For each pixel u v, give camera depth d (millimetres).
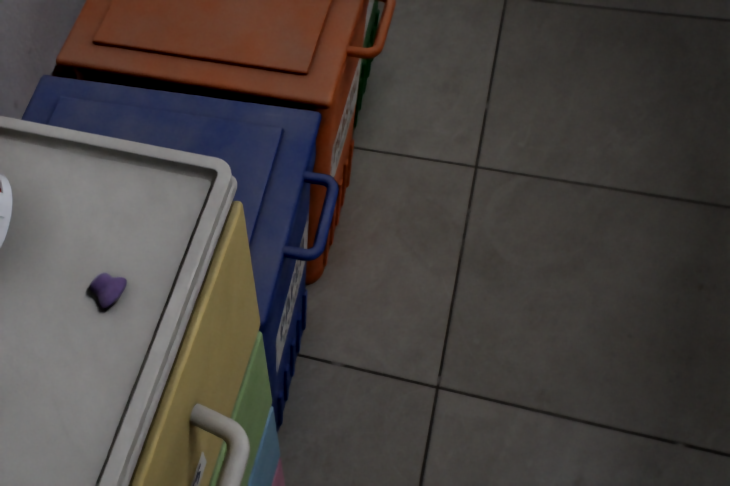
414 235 1327
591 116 1391
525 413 1159
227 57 926
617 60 1442
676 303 1206
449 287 1272
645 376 1160
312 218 1121
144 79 948
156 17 975
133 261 451
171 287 440
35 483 396
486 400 1176
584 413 1146
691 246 1247
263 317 765
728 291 1204
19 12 1069
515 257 1281
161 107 912
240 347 574
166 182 475
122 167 485
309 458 1172
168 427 435
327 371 1233
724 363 1152
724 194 1282
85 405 413
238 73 920
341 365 1236
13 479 399
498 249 1293
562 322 1217
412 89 1477
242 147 860
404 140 1424
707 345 1169
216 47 937
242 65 925
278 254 796
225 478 454
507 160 1372
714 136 1337
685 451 1102
